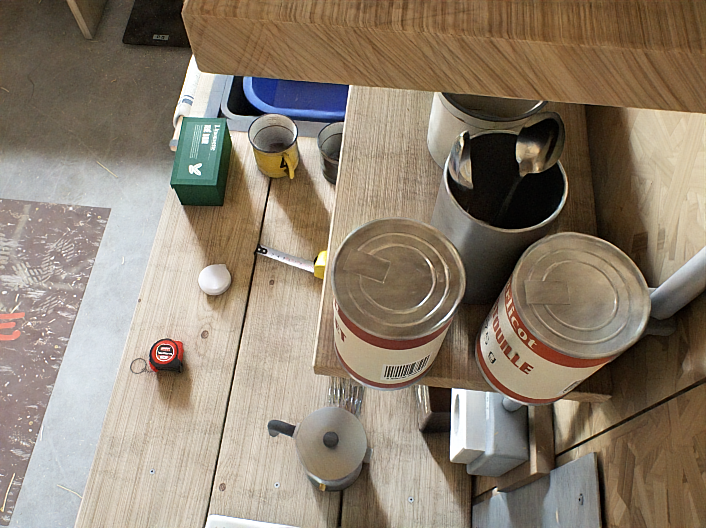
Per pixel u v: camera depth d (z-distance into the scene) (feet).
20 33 7.973
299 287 3.264
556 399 1.328
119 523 2.733
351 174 1.619
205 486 2.806
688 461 1.053
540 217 1.328
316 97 4.430
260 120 3.451
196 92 3.874
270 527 2.499
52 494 5.422
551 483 1.705
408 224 1.155
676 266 1.158
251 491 2.798
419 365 1.234
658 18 0.504
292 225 3.437
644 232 1.309
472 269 1.295
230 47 0.532
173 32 7.891
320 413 2.494
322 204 3.501
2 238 6.584
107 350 6.028
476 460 1.993
